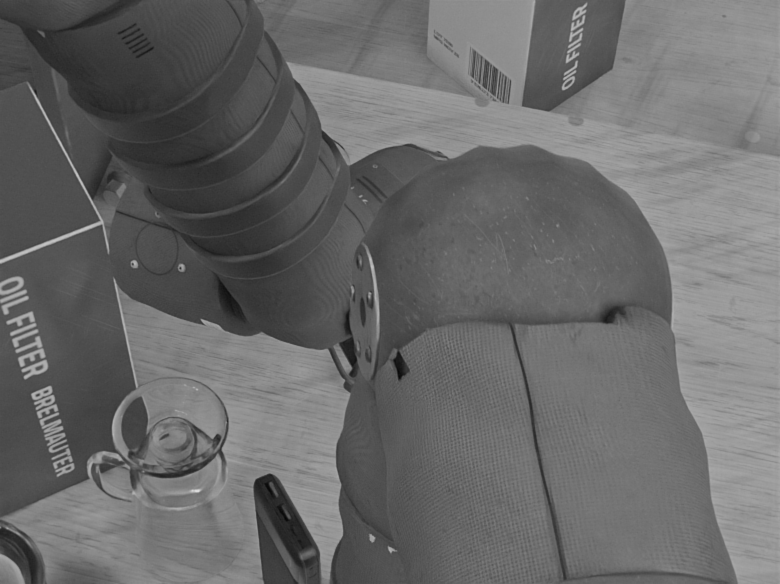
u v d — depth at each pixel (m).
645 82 1.500
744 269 1.257
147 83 0.567
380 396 0.472
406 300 0.461
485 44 1.420
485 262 0.452
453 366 0.445
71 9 0.516
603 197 0.471
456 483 0.431
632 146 1.328
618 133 1.336
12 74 1.362
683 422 0.450
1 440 1.049
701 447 0.454
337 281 0.700
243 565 1.103
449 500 0.432
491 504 0.423
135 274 0.760
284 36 1.526
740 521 1.130
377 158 0.905
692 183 1.307
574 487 0.421
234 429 1.165
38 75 1.145
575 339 0.443
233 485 1.138
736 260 1.262
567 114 1.475
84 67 0.557
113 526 1.118
